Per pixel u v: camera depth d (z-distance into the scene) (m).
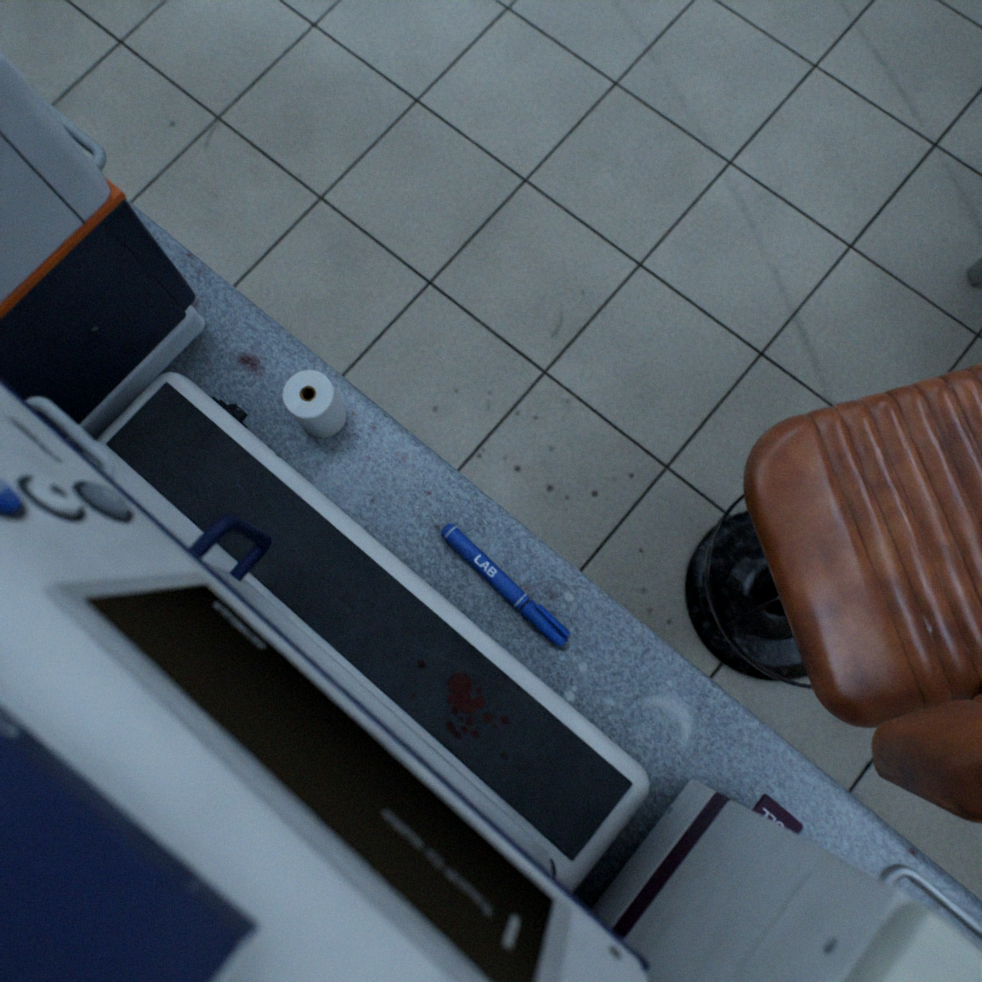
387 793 0.319
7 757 0.241
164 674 0.282
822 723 1.537
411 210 1.788
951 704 0.780
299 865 0.257
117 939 0.229
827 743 1.529
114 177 1.822
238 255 1.774
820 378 1.683
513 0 1.900
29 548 0.296
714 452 1.655
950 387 0.973
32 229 0.517
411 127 1.832
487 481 1.652
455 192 1.795
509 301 1.736
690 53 1.857
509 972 0.271
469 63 1.865
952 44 1.847
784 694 1.550
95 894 0.232
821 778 0.659
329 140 1.830
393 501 0.716
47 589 0.282
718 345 1.704
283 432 0.732
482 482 1.652
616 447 1.662
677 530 1.622
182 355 0.750
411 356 1.714
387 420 0.733
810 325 1.709
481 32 1.882
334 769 0.307
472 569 0.701
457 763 0.567
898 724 0.767
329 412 0.685
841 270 1.734
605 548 1.618
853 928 0.307
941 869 0.646
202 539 0.478
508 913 0.304
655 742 0.667
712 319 1.718
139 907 0.231
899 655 0.899
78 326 0.606
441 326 1.727
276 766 0.281
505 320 1.727
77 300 0.588
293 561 0.598
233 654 0.330
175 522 0.608
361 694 0.556
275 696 0.324
